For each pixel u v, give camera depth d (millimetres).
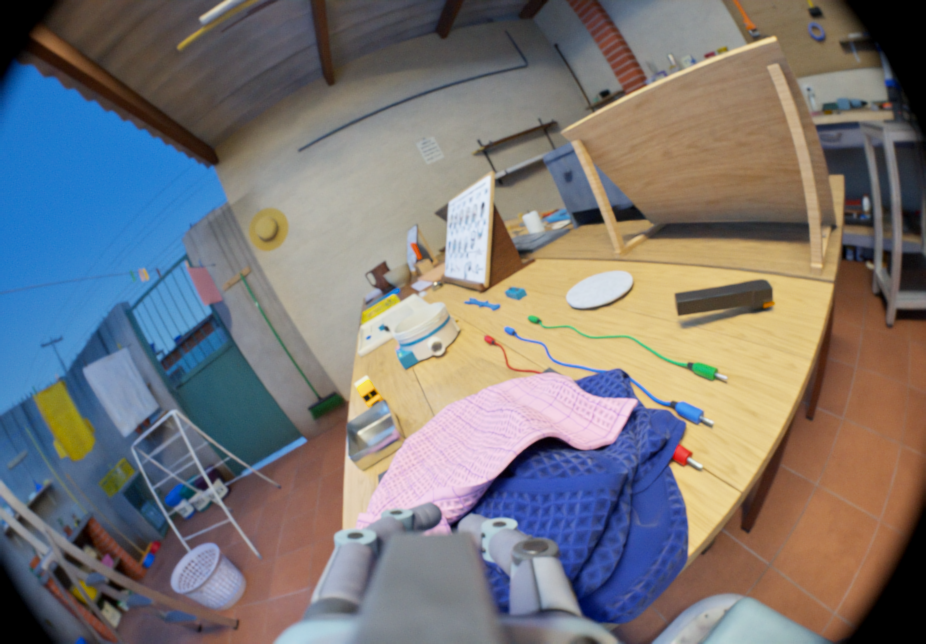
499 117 2356
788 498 407
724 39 891
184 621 584
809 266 200
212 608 845
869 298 478
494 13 2080
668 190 457
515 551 85
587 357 346
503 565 89
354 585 57
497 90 2296
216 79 1138
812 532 266
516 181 2512
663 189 465
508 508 168
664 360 265
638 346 309
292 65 1528
